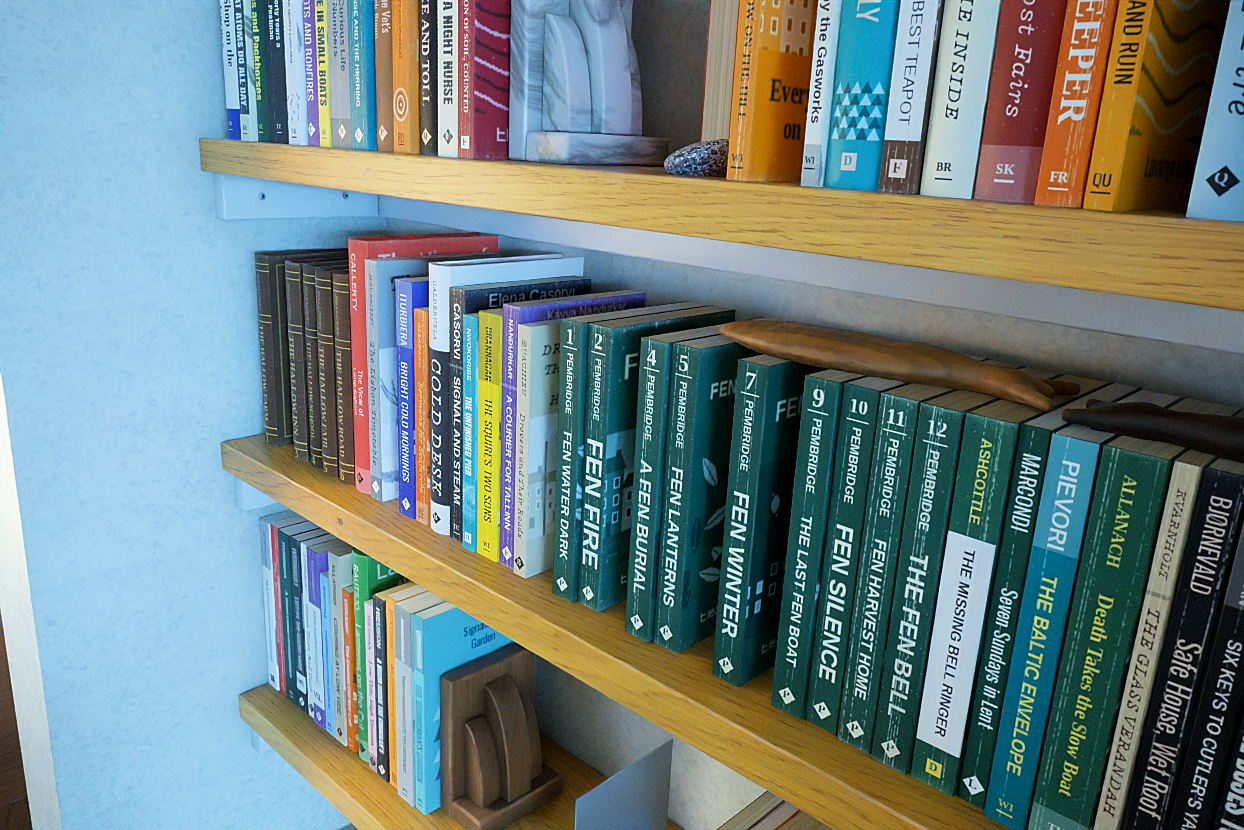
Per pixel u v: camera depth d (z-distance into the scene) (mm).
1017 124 390
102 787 952
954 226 399
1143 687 409
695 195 490
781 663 543
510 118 637
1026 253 380
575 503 643
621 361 612
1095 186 370
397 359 767
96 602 907
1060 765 439
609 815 740
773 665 595
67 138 802
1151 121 376
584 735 950
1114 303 527
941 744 481
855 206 429
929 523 464
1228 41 335
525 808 873
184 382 921
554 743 981
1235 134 336
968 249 396
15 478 832
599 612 652
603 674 605
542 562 706
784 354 527
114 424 882
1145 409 412
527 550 691
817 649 527
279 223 954
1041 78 382
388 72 683
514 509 696
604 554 643
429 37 647
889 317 644
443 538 757
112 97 820
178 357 911
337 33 720
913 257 414
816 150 455
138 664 951
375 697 897
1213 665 388
